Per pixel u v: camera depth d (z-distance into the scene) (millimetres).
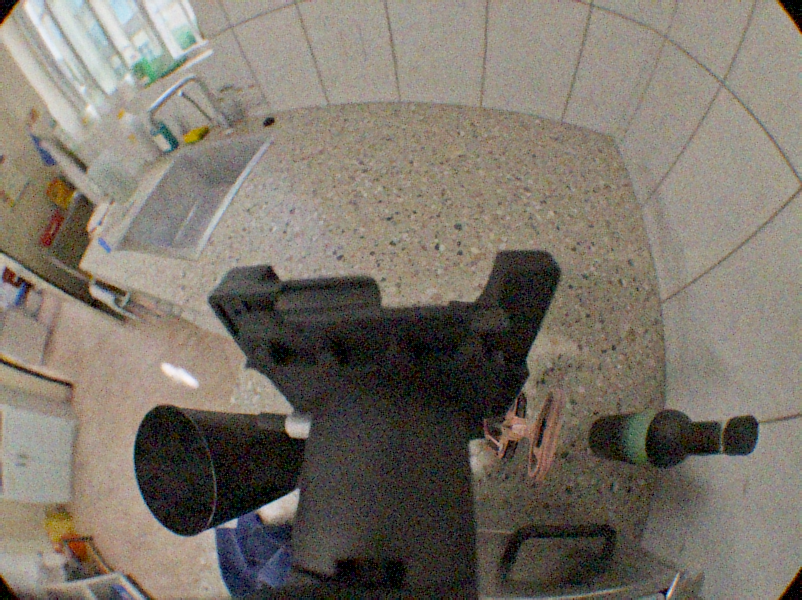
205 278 443
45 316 1955
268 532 238
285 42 447
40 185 868
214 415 179
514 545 124
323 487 60
